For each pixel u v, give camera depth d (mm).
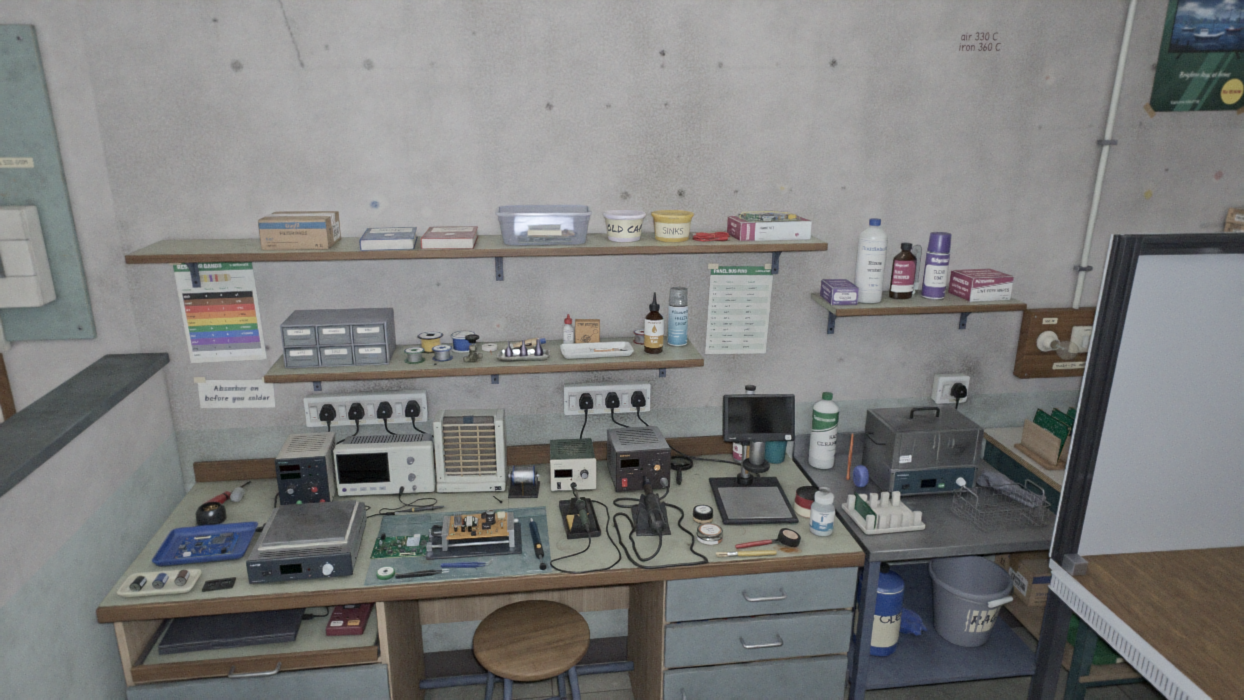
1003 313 2510
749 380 2461
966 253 2431
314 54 2024
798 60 2191
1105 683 2252
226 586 1811
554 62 2107
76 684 1730
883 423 2281
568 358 2158
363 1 2003
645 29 2113
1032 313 2472
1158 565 1962
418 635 2446
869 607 2081
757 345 2428
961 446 2251
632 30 2110
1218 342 1859
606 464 2429
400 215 2171
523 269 2262
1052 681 2048
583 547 1984
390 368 2078
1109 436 1903
